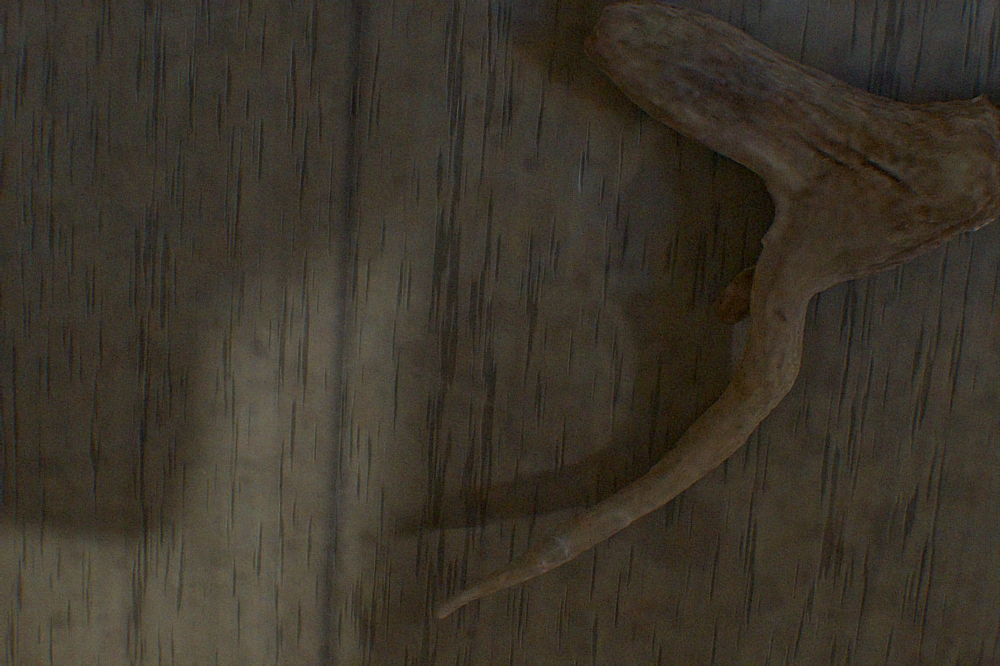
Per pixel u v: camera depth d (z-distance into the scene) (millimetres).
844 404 293
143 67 304
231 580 324
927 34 276
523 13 289
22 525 330
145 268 313
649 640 309
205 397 316
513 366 303
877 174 268
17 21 307
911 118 268
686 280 293
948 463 291
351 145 300
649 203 292
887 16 277
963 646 298
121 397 320
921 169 265
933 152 265
